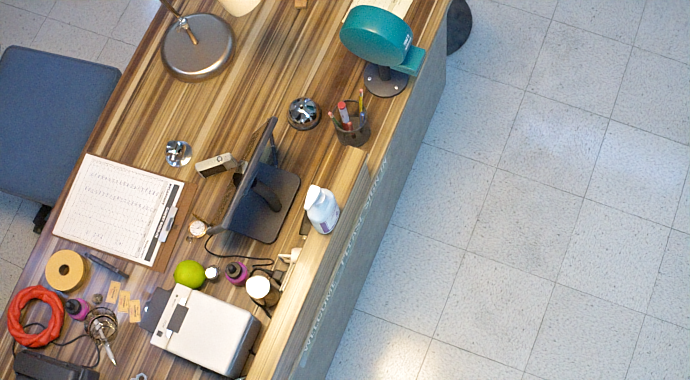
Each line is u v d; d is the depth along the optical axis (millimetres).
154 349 1782
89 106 2319
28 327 1812
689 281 2525
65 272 1852
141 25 2942
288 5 2053
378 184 2150
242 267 1793
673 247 2564
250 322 1696
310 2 2052
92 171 1927
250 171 1646
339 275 2065
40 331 1808
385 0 2041
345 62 1990
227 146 1934
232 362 1658
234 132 1945
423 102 2384
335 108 1846
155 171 1923
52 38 2950
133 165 1932
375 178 1902
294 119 1906
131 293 1827
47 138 2304
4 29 2979
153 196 1897
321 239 1672
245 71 1997
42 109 2334
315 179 1894
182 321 1673
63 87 2342
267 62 2002
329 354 2321
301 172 1902
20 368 1716
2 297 2627
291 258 1769
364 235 2210
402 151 2329
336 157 1909
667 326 2483
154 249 1853
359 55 1826
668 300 2509
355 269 2256
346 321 2406
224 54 1984
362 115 1795
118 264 1852
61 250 1843
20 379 1748
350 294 2315
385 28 1702
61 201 1912
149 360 1775
